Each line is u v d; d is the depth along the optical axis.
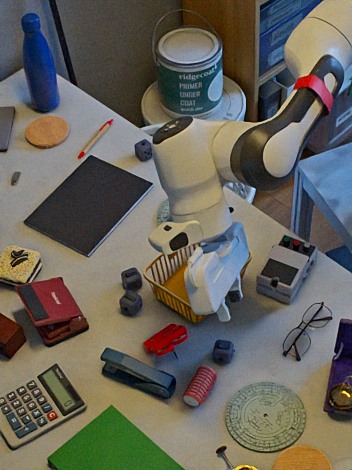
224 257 1.392
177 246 1.330
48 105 2.019
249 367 1.572
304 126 1.306
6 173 1.919
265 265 1.651
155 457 1.444
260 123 1.297
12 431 1.491
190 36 2.346
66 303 1.618
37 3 2.106
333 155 2.147
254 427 1.486
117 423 1.490
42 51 1.909
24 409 1.514
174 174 1.305
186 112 2.379
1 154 1.959
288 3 2.399
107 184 1.868
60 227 1.796
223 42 2.454
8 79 2.132
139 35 2.459
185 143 1.292
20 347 1.617
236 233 1.417
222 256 1.366
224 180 1.362
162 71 2.311
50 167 1.924
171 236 1.326
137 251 1.759
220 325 1.635
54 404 1.524
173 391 1.540
